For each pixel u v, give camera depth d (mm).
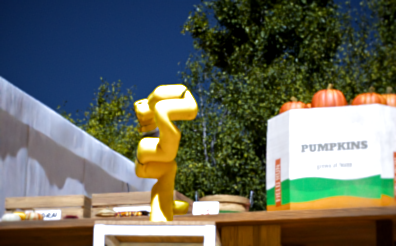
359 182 4044
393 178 4053
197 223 3722
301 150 4159
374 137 4077
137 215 4334
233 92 19533
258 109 18740
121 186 9403
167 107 3808
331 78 26218
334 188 4070
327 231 4335
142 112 4142
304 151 4154
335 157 4105
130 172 9520
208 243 3697
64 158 8195
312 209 4045
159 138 3884
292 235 4453
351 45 26009
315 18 34969
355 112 4137
